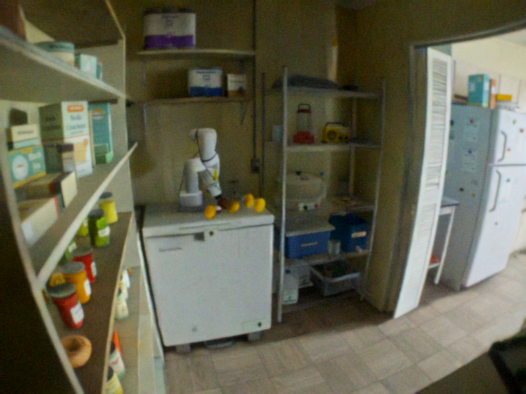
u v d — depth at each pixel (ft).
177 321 5.782
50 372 0.988
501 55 7.681
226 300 5.985
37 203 1.427
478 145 6.800
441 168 6.181
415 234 6.328
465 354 5.439
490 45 7.408
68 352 1.565
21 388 0.965
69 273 2.078
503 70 7.890
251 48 6.406
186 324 5.865
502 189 6.799
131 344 3.066
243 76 5.973
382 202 7.142
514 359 2.057
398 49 5.795
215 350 6.215
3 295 0.850
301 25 6.568
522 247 10.123
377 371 5.412
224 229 5.594
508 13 3.430
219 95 6.000
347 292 7.665
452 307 7.183
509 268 8.807
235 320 6.201
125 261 4.793
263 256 5.951
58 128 2.443
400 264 6.878
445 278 8.299
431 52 5.158
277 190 6.855
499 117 6.044
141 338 4.545
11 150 1.627
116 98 4.001
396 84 6.104
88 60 2.742
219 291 5.874
